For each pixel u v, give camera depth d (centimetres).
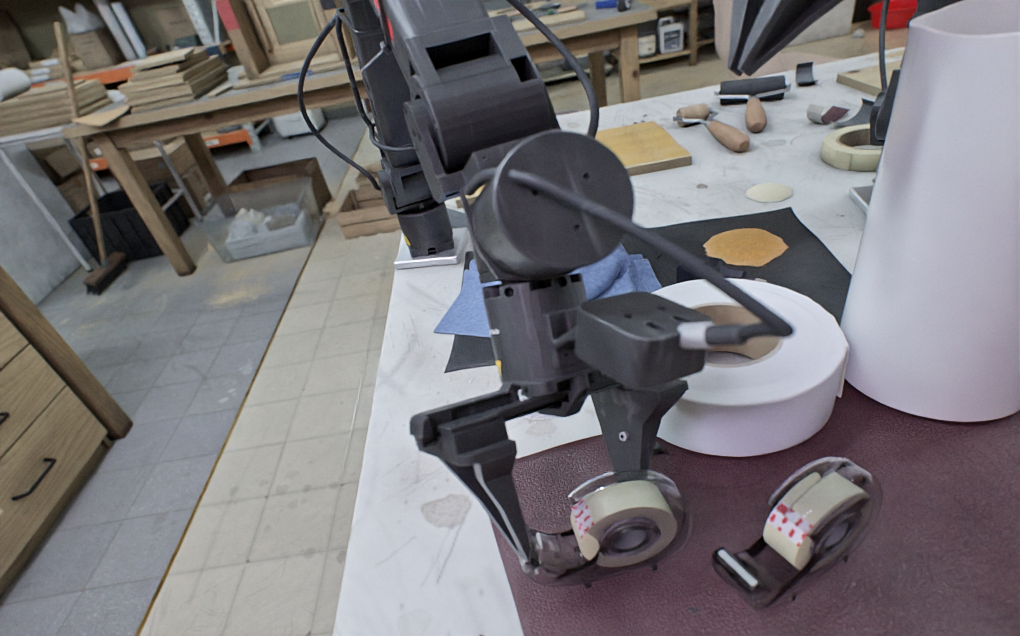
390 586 36.8
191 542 146.8
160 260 308.2
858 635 29.8
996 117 28.9
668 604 32.7
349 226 281.4
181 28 441.8
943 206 32.3
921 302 35.6
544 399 30.8
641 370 23.8
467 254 72.3
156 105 235.0
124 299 275.5
